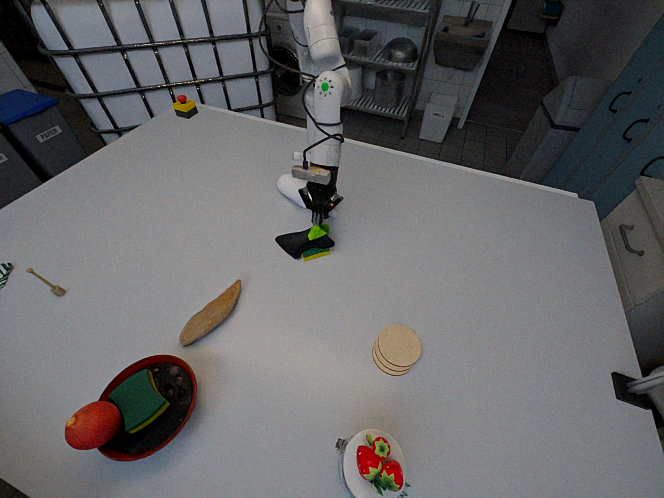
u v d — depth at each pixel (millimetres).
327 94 646
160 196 995
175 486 519
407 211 993
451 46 2305
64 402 595
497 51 4669
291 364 659
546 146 1989
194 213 950
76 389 611
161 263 821
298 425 585
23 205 945
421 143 2844
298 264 836
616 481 546
